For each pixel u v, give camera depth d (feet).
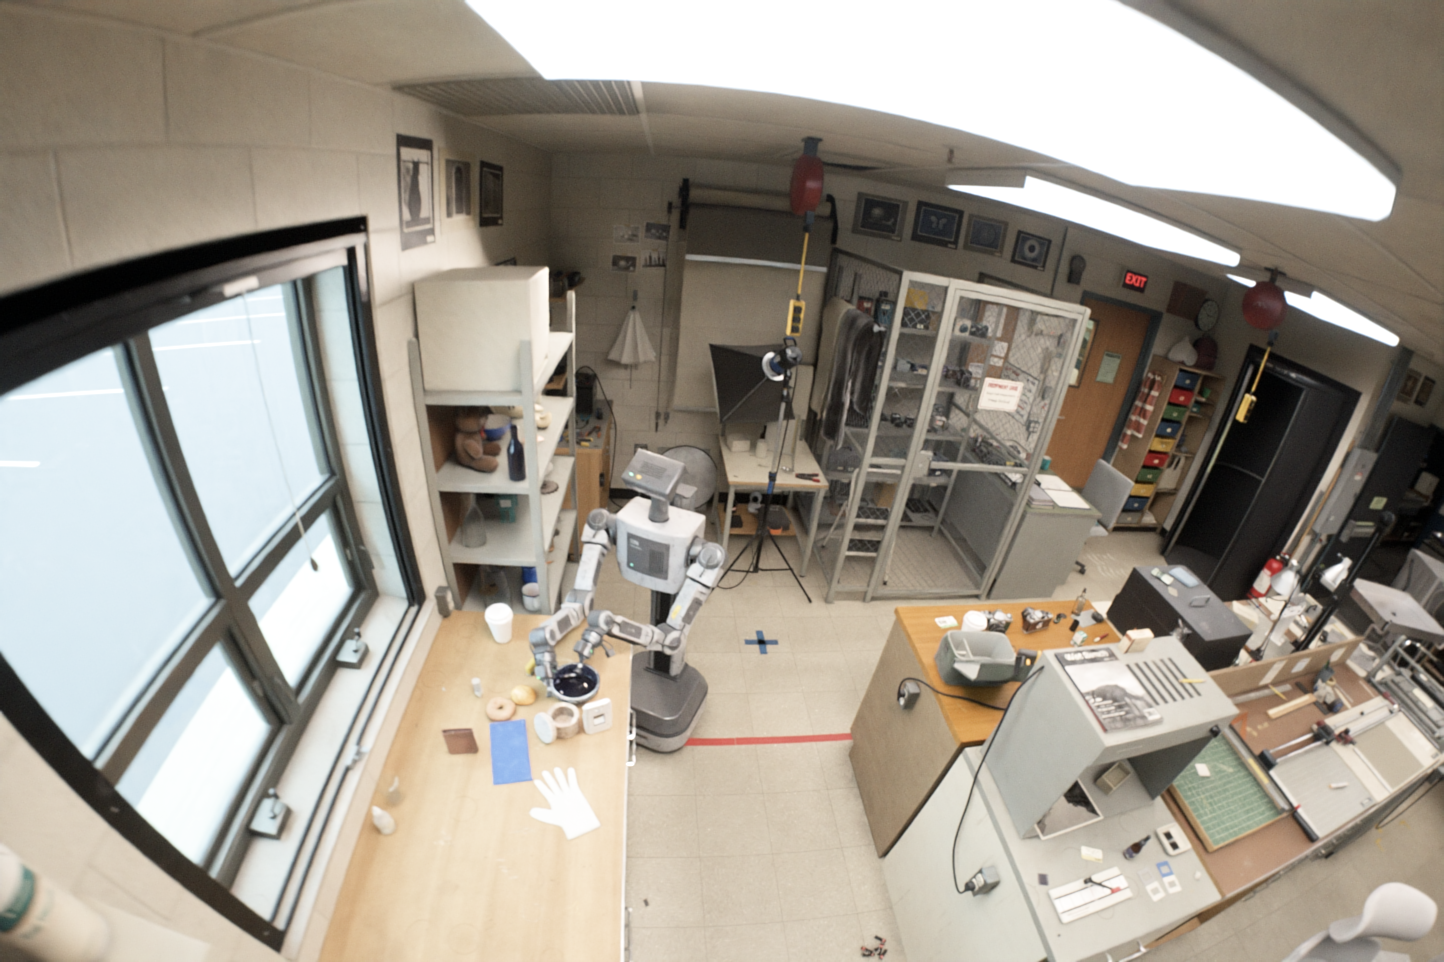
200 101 1.774
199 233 2.040
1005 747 4.628
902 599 11.823
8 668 1.141
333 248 3.379
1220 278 11.417
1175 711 3.611
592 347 12.542
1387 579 13.584
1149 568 6.580
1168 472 14.194
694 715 8.090
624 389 13.128
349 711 4.336
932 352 8.902
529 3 1.437
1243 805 3.952
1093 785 4.535
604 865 3.892
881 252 11.719
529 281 4.872
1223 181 1.994
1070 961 3.065
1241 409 6.620
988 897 4.173
